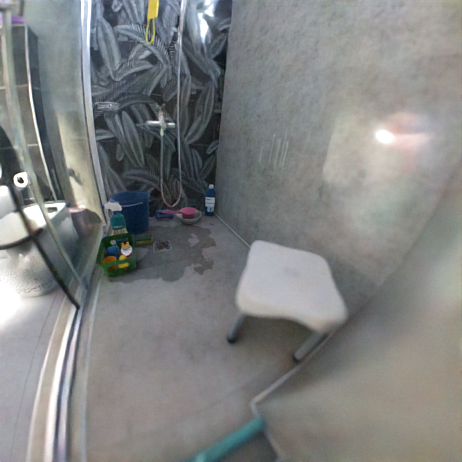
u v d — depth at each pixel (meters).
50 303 0.459
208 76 0.859
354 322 0.257
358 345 0.111
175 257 0.800
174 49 0.694
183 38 0.675
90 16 0.422
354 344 0.125
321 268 0.418
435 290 0.055
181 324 0.485
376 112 0.296
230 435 0.226
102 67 0.591
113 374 0.313
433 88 0.173
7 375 0.216
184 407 0.280
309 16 0.339
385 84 0.254
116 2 0.432
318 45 0.361
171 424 0.244
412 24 0.146
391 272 0.316
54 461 0.111
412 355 0.062
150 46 0.635
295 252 0.483
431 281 0.065
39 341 0.334
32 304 0.429
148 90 0.763
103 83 0.637
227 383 0.341
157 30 0.598
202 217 1.295
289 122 0.559
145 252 0.804
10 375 0.221
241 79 0.760
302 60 0.430
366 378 0.088
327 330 0.279
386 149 0.301
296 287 0.348
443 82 0.152
